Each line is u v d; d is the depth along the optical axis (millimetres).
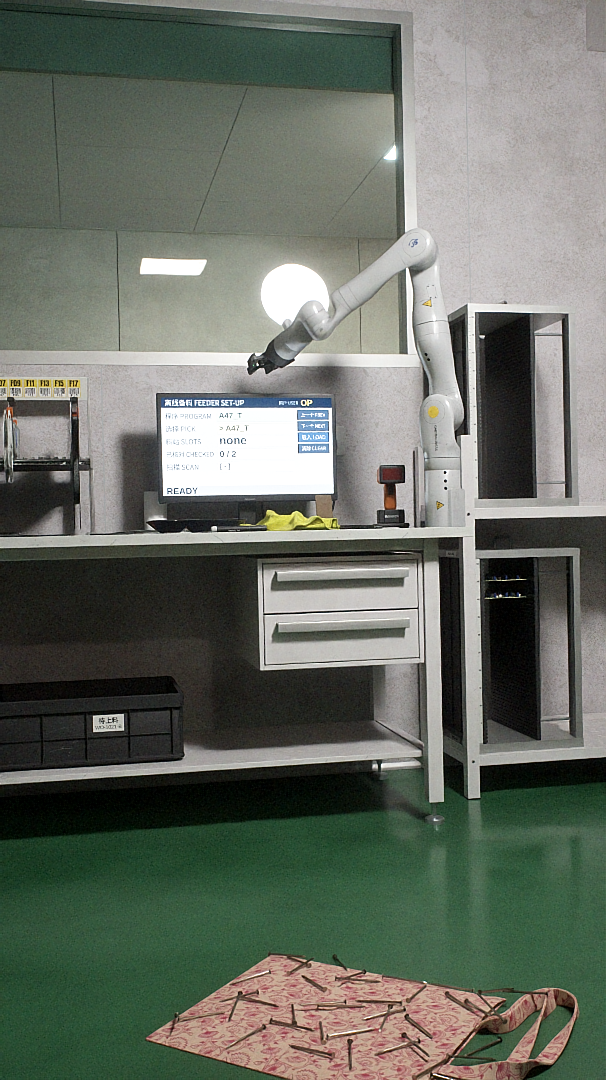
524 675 3147
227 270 5142
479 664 3026
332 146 3997
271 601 2672
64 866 2482
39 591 3187
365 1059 1525
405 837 2651
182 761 2731
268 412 3104
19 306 4953
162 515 3110
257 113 3665
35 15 3261
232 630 3134
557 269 3502
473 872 2371
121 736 2708
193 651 3281
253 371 3080
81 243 5005
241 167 4209
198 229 5052
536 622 3061
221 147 3980
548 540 3508
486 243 3452
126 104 3561
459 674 3201
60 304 4989
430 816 2774
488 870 2383
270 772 3332
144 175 4272
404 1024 1629
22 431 3172
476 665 2999
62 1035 1643
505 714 3289
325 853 2535
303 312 2813
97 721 2695
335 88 3460
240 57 3388
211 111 3637
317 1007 1687
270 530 2689
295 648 2686
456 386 2754
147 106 3582
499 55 3453
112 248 5033
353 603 2714
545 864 2416
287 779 3297
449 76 3420
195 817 2882
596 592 3544
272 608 2673
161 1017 1697
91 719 2693
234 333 5153
